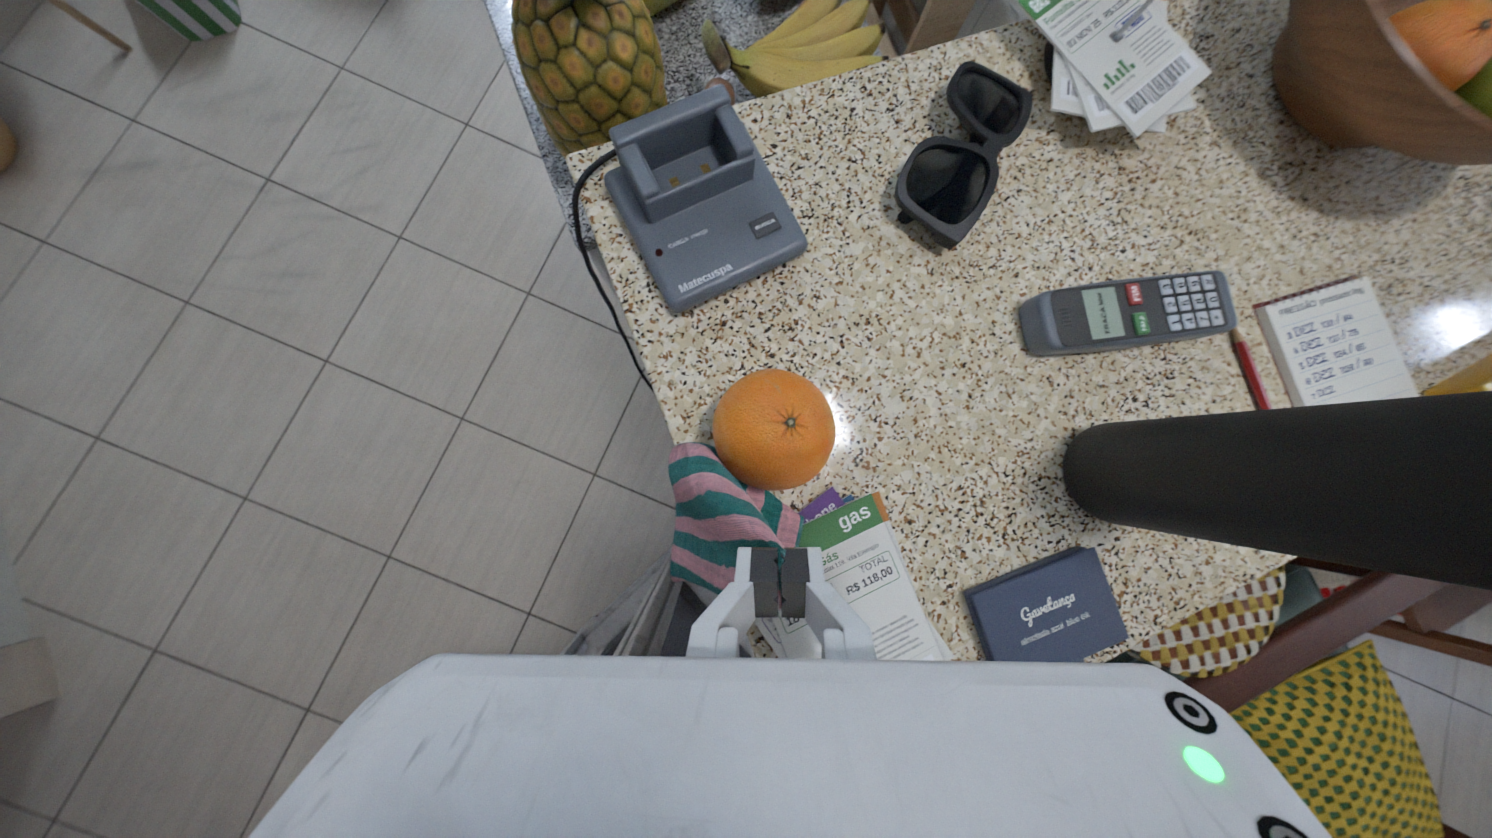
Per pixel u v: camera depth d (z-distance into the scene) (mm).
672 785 81
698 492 216
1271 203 349
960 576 289
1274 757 778
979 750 84
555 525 1196
